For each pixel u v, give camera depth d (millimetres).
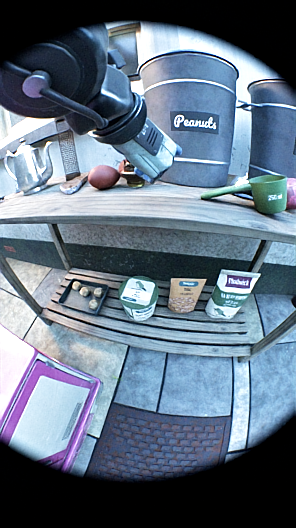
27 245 1230
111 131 114
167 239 840
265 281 816
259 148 272
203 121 228
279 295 843
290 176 228
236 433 297
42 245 1162
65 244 1075
